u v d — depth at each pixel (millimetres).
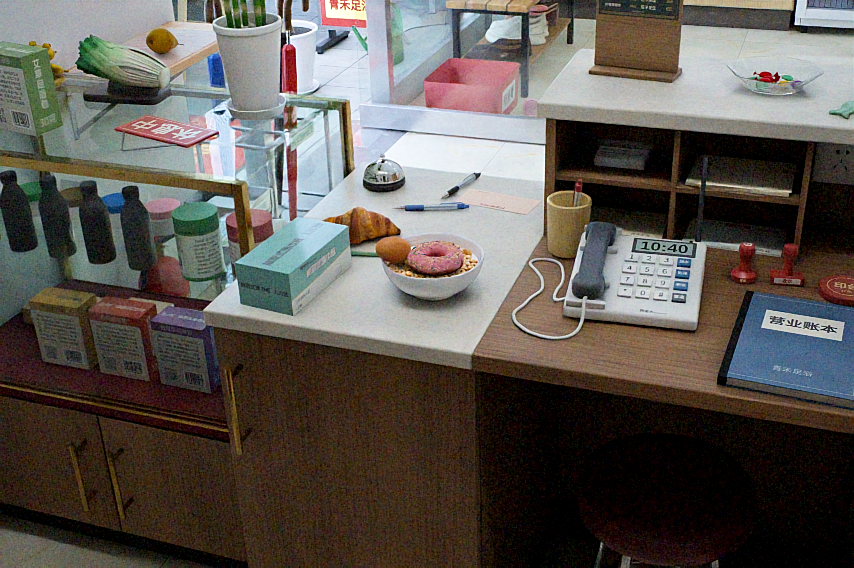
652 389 1495
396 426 1713
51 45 2496
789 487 2173
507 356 1563
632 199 2005
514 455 1931
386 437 1731
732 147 1895
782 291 1705
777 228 1896
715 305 1673
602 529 1763
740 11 5900
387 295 1736
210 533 2219
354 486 1806
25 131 2017
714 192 1775
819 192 1878
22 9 2391
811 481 2149
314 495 1848
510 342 1597
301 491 1855
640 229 1905
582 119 1775
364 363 1677
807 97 1760
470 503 1734
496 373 1574
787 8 5762
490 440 1749
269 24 1975
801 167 1850
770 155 1878
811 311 1616
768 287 1718
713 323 1626
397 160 4391
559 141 1849
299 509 1877
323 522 1871
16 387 2219
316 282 1733
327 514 1859
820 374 1467
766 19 5873
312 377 1727
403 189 2112
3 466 2354
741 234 1880
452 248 1702
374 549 1858
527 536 2141
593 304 1623
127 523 2297
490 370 1575
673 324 1601
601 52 1910
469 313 1676
